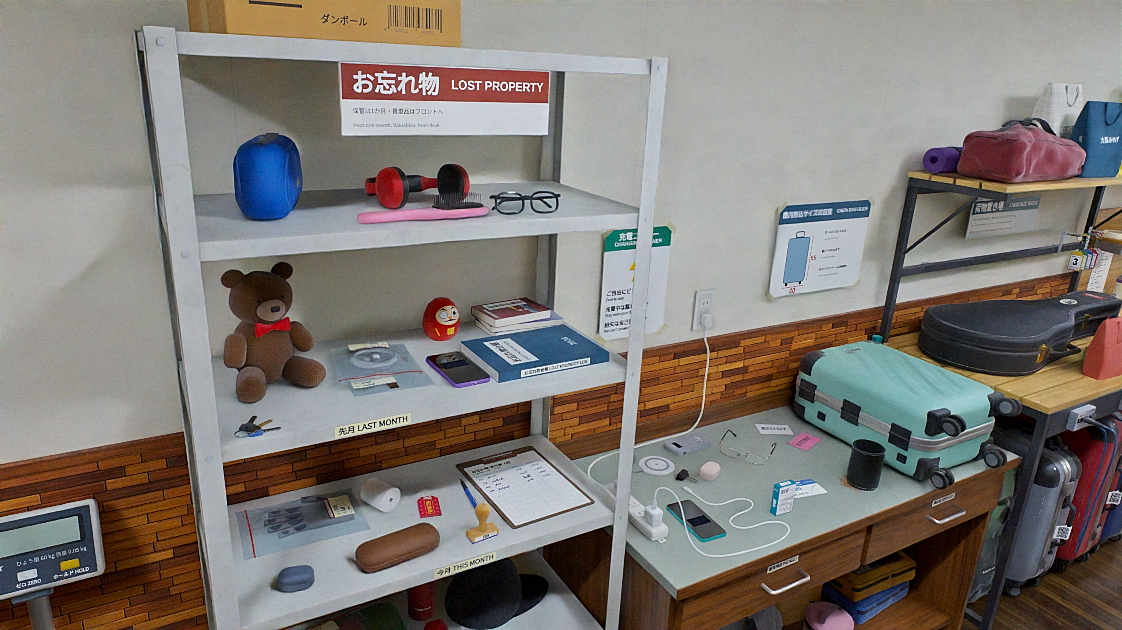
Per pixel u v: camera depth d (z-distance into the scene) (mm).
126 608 1535
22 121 1214
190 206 1004
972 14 2337
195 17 1158
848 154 2240
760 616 2013
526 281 1796
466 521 1549
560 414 1964
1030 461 2147
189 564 1573
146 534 1511
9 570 1292
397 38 1145
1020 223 2736
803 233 2220
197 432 1099
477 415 1833
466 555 1443
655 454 2058
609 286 1909
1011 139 2143
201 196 1342
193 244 1020
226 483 1561
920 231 2537
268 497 1597
